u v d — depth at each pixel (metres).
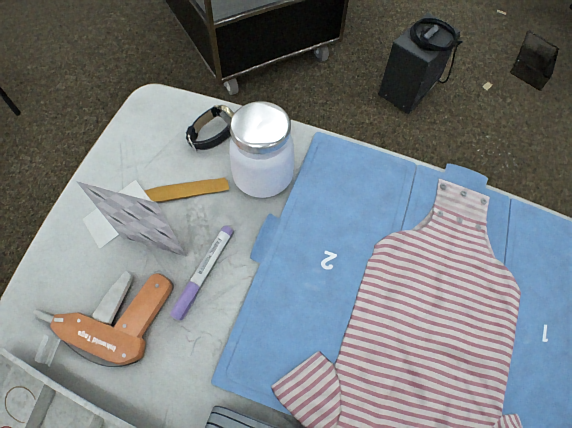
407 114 1.612
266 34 1.405
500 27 1.955
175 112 0.644
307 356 0.469
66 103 1.625
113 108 1.606
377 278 0.510
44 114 1.598
